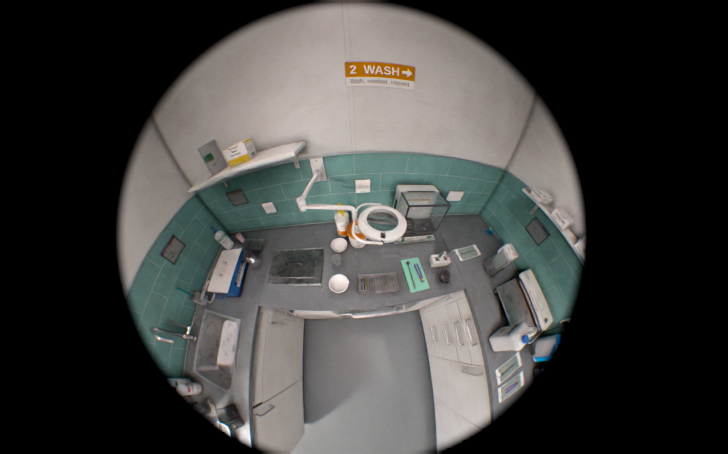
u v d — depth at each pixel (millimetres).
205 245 720
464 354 498
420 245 807
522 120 299
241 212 837
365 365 992
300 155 603
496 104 305
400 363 968
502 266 519
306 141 543
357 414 646
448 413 373
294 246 860
